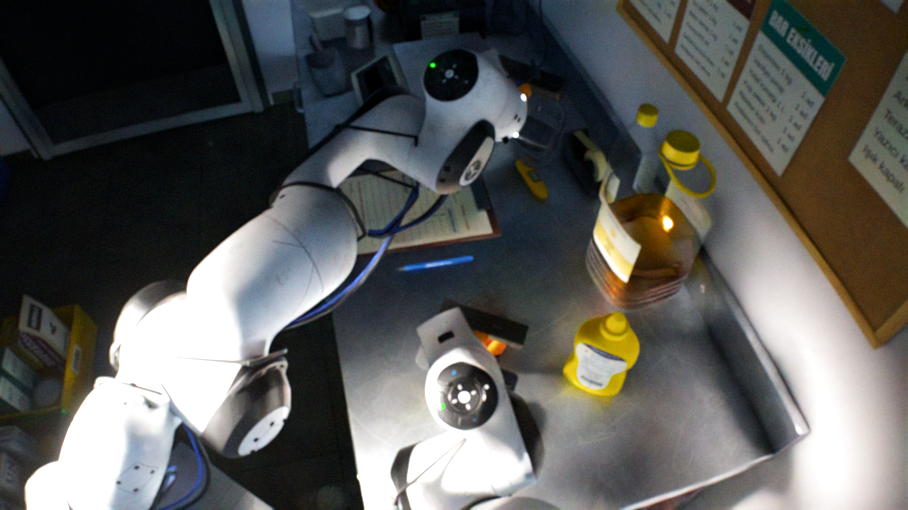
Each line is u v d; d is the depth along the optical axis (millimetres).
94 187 2530
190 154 2636
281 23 2512
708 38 815
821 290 714
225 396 544
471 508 470
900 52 498
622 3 1041
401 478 615
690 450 855
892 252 566
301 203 595
